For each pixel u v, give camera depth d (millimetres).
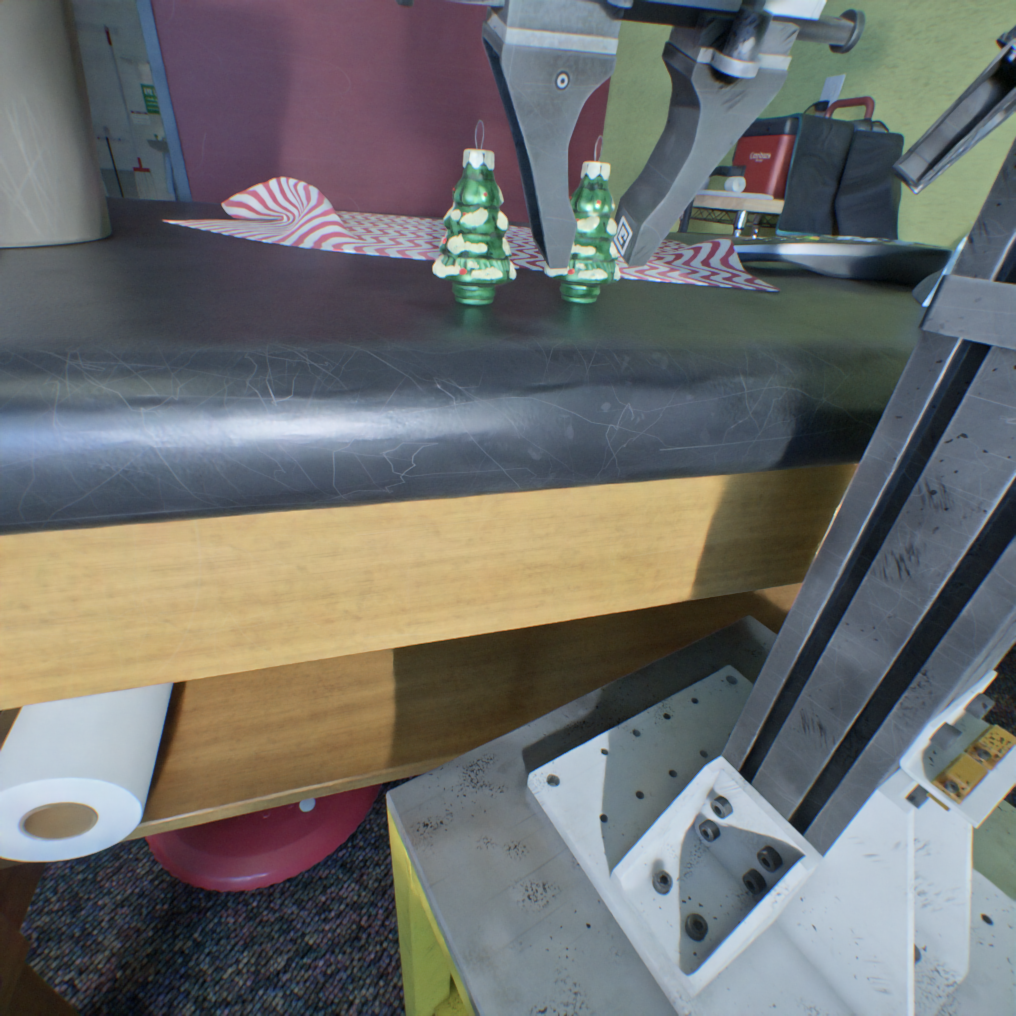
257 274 270
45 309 190
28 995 446
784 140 1419
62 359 162
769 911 247
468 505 263
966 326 160
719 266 433
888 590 198
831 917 254
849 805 232
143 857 720
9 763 383
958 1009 260
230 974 623
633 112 2670
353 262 329
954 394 175
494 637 659
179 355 171
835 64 1625
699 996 257
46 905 667
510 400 197
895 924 227
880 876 228
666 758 364
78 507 170
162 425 166
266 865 680
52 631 236
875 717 223
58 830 408
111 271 250
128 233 368
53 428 158
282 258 322
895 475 194
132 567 231
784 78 207
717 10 190
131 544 225
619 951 278
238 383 171
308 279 269
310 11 2384
